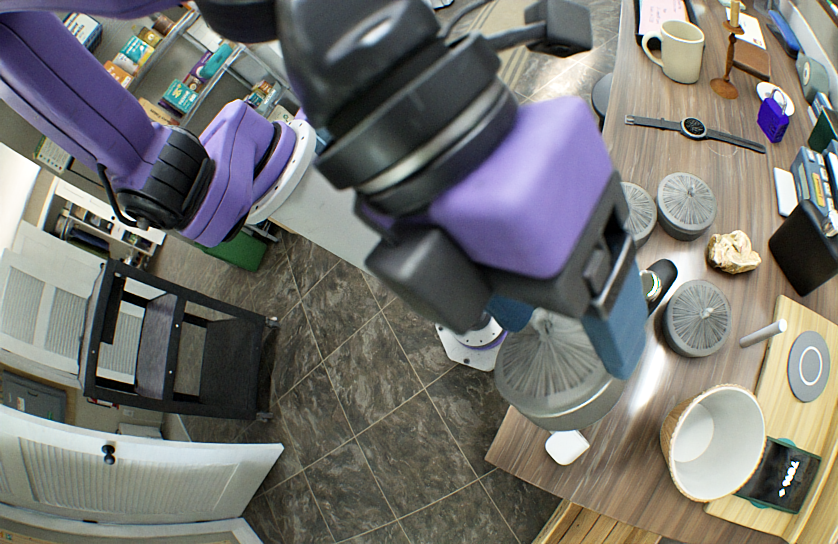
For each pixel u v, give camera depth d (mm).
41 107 70
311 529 1257
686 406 207
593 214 87
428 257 95
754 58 278
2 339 788
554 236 75
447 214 87
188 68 1423
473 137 77
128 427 1953
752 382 234
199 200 231
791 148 245
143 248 3967
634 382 313
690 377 280
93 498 655
